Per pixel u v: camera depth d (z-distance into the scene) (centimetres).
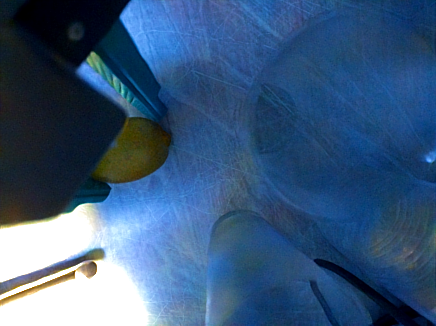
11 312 19.8
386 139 22.4
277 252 22.7
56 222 19.1
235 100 19.6
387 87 21.5
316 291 23.4
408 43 21.1
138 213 20.0
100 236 19.8
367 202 23.3
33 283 19.6
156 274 21.2
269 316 23.8
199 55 18.6
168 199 20.2
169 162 19.7
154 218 20.3
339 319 25.3
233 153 20.4
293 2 19.0
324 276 24.0
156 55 18.1
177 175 19.9
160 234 20.6
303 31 19.5
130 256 20.5
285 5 18.9
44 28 5.2
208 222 21.1
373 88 21.3
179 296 21.9
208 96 19.2
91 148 5.2
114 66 9.5
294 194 21.9
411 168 23.4
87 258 20.0
